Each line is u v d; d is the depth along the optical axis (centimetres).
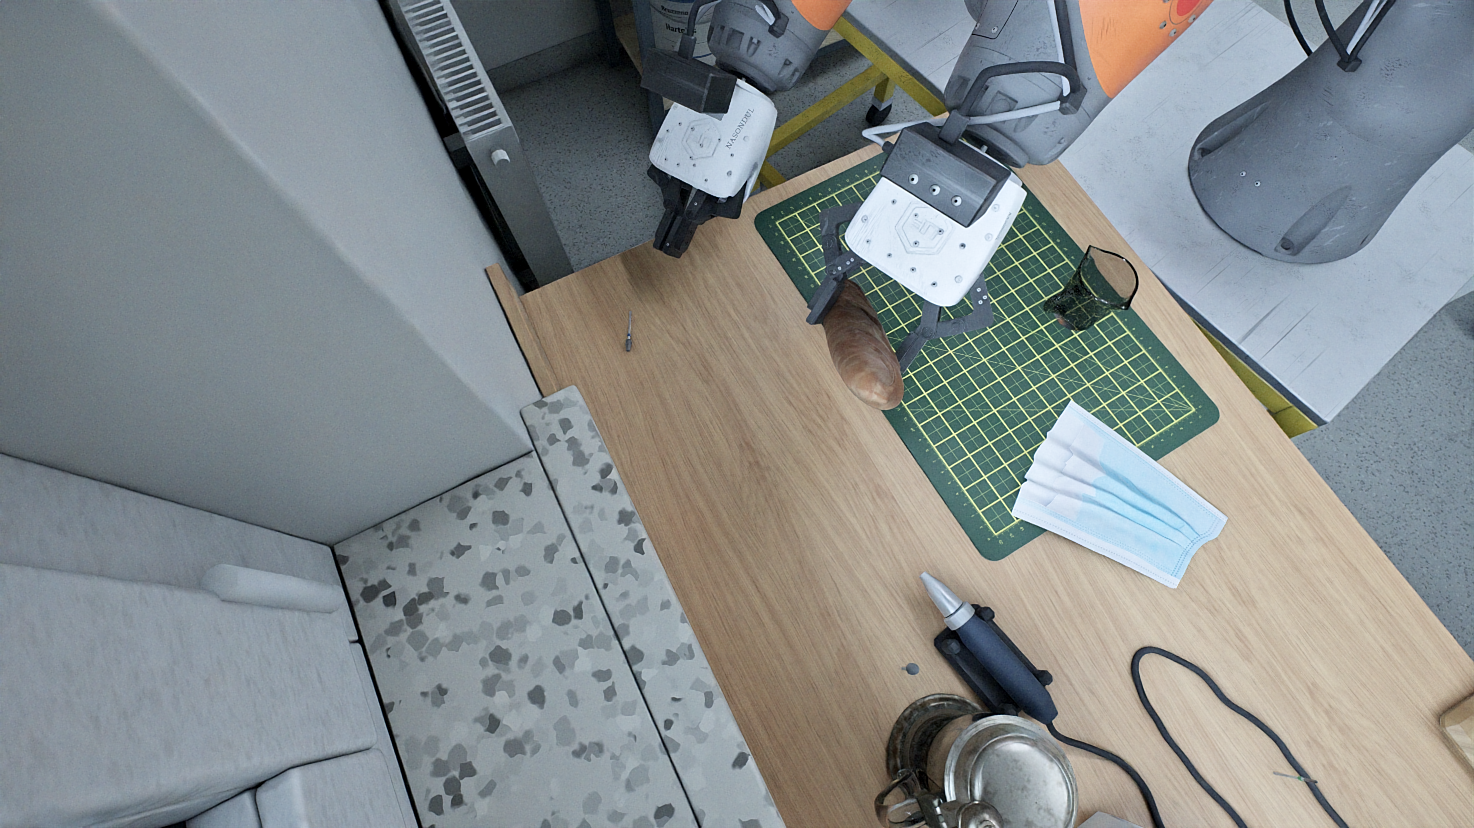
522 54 180.2
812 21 62.6
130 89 15.7
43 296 19.0
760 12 61.0
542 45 180.7
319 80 32.4
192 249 20.0
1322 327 82.9
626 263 77.0
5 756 16.7
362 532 41.9
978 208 41.4
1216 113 93.9
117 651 21.1
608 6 173.2
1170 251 86.4
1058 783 44.2
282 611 30.2
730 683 62.2
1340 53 70.5
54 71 14.7
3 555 21.4
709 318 74.7
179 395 24.8
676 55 59.1
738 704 61.6
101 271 19.2
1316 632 63.9
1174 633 63.8
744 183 68.0
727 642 63.4
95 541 25.0
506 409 40.4
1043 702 58.2
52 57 14.5
